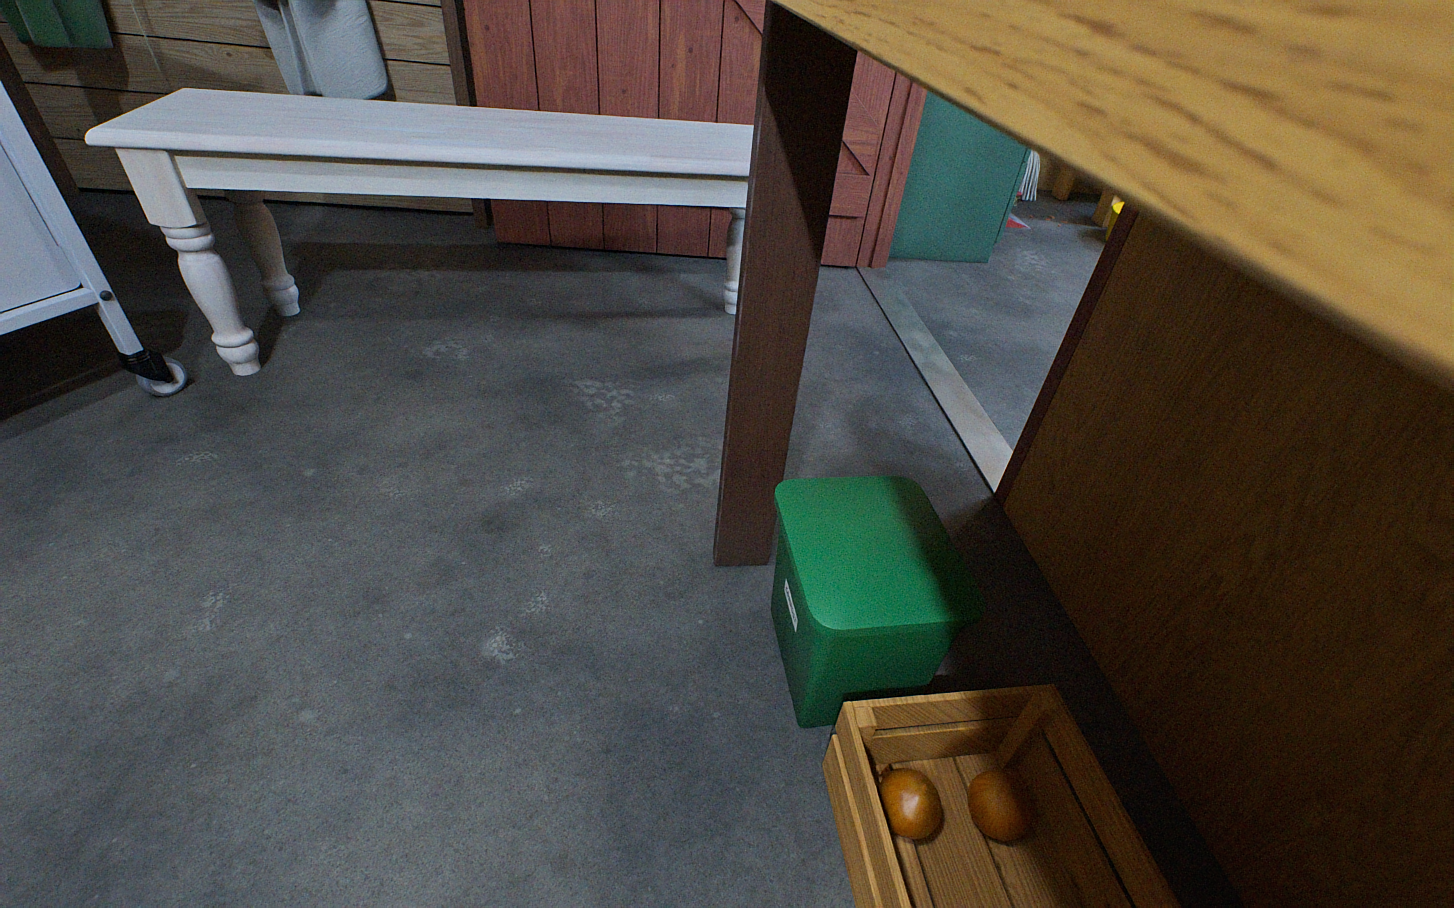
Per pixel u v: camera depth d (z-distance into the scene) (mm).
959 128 2022
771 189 697
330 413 1267
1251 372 736
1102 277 979
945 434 1432
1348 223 65
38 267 1038
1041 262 2384
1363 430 620
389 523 1060
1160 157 88
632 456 1260
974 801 755
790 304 783
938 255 2277
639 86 1753
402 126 1224
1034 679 952
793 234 730
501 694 848
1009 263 2340
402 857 692
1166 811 817
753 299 774
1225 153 78
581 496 1157
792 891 705
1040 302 2083
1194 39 83
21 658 819
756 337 806
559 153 1196
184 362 1349
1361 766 619
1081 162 105
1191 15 84
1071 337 1050
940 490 1276
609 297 1791
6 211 985
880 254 2123
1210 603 787
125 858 666
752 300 774
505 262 1900
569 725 825
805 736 846
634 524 1116
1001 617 1038
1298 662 680
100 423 1176
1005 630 1018
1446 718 554
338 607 926
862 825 668
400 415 1285
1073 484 1042
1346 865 632
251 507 1056
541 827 729
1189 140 84
